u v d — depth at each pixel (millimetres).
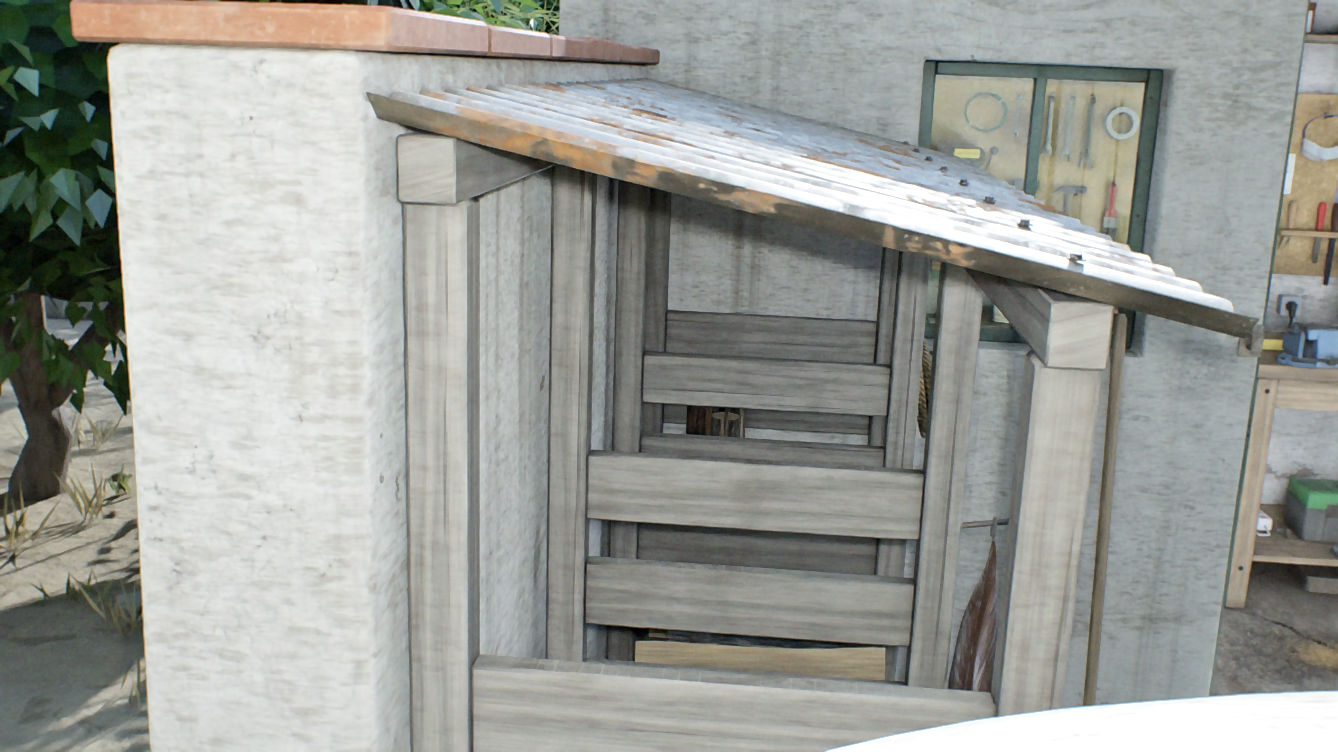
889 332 2636
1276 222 2701
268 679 1038
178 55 931
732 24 2673
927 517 1648
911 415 2253
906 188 1330
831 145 1777
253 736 1051
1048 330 944
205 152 944
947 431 1620
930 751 373
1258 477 4376
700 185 921
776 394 2279
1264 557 4441
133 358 989
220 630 1032
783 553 2346
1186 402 2762
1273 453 4969
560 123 1051
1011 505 1038
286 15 915
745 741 1076
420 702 1084
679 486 1683
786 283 2786
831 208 962
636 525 2352
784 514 1678
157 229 962
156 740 1062
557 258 1617
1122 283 900
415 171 960
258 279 962
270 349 974
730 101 2450
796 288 2787
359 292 959
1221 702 399
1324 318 4834
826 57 2670
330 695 1035
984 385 2796
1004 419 2810
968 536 2878
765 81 2693
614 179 2280
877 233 920
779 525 1682
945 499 1640
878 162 1630
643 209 2215
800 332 2666
